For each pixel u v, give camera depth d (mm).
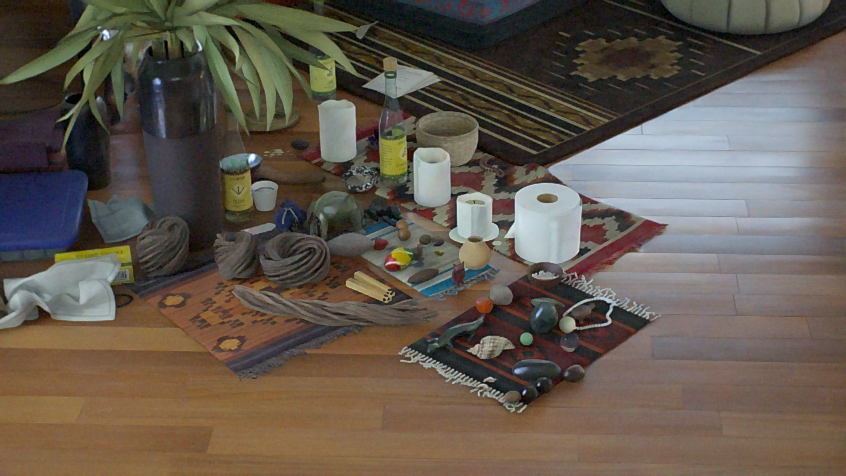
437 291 3152
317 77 3864
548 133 3718
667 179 3540
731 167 3584
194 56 3135
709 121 3782
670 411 2811
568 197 3233
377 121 3810
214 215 3292
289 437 2764
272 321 3070
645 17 4300
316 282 3184
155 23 3138
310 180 3532
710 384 2878
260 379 2913
